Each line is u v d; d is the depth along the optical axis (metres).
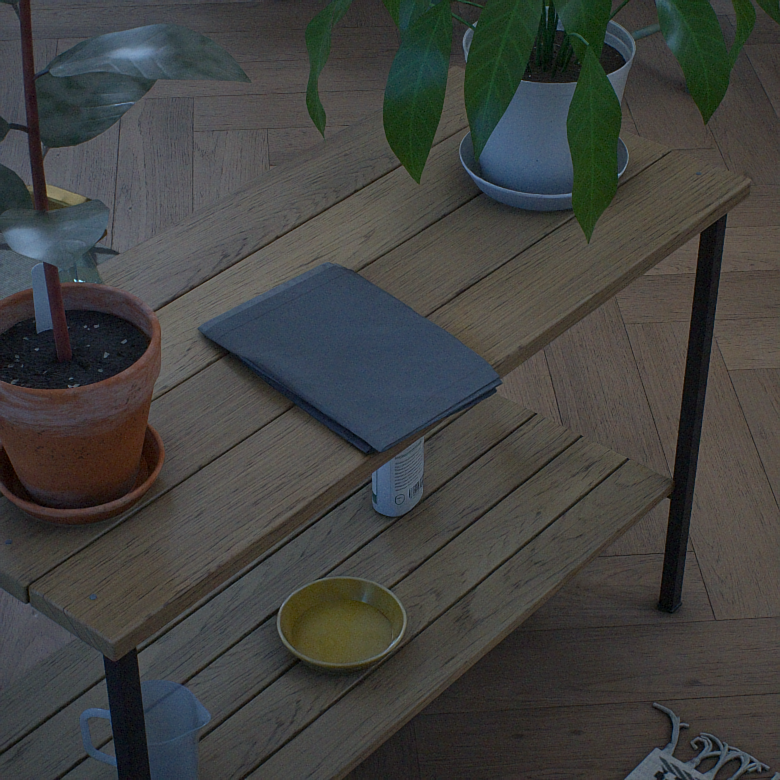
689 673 2.497
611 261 2.071
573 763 2.372
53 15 4.057
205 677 2.183
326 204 2.166
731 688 2.476
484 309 1.997
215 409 1.859
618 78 2.079
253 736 2.111
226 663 2.201
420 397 1.853
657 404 2.963
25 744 2.100
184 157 3.573
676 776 2.346
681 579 2.569
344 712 2.140
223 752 2.092
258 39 3.965
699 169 2.230
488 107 1.905
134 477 1.748
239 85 3.802
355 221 2.136
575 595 2.617
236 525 1.722
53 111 1.602
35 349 1.699
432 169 2.229
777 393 2.986
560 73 2.113
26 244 1.455
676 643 2.542
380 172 2.223
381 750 2.390
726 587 2.630
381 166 2.234
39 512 1.699
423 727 2.421
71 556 1.692
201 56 1.493
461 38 3.970
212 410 1.858
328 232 2.118
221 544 1.701
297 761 2.081
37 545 1.699
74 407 1.619
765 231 3.368
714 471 2.832
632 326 3.133
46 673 2.188
